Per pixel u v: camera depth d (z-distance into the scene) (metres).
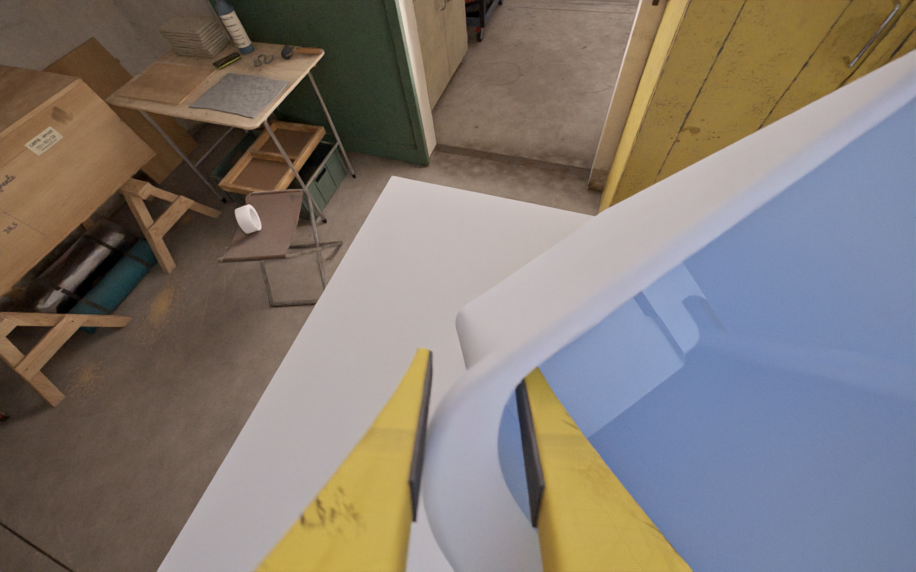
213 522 0.542
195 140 2.561
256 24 1.784
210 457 1.453
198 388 1.608
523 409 0.101
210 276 1.924
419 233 0.784
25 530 1.386
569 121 2.279
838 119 0.118
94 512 1.394
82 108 1.504
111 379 1.672
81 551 1.333
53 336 1.549
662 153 1.167
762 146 0.183
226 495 0.558
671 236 0.112
